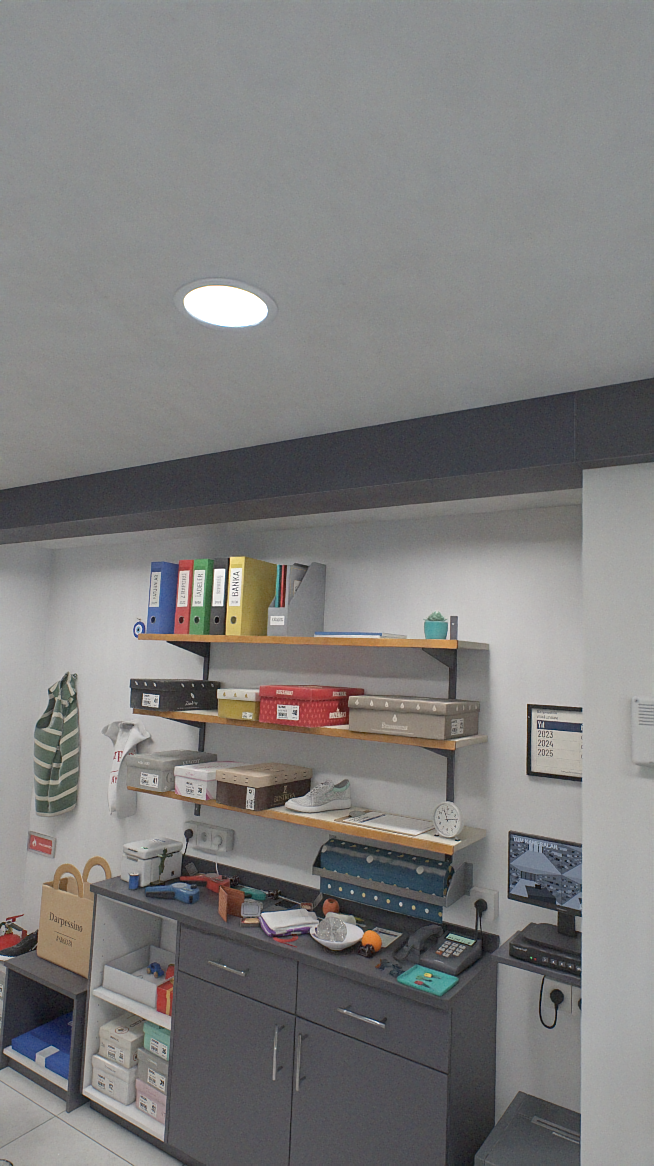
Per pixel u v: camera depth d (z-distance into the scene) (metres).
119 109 0.731
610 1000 1.305
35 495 2.408
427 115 0.722
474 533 2.587
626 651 1.363
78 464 2.142
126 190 0.860
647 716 1.299
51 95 0.716
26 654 3.826
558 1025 2.227
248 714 2.642
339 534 2.917
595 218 0.875
